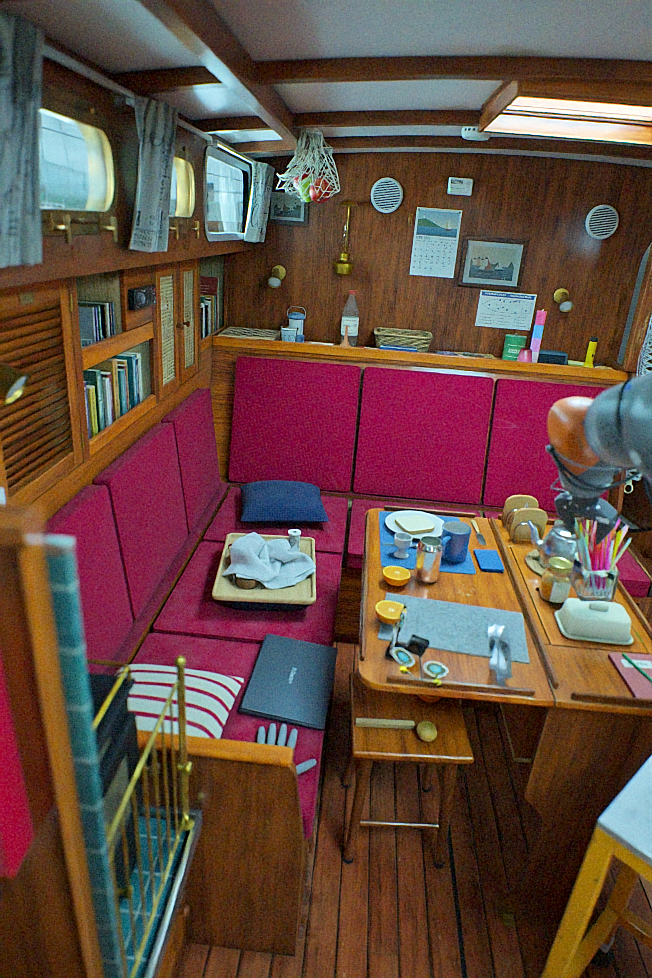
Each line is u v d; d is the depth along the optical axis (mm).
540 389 2754
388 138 2305
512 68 1241
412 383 2780
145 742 1197
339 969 1416
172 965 1318
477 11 987
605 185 2764
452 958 1454
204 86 1310
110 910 783
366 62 1257
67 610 602
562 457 1159
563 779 1368
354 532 2531
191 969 1393
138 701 1416
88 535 1530
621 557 2476
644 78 1229
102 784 906
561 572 1532
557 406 1158
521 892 1522
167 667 1555
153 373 2111
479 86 1504
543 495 2812
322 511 2505
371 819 1631
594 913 1534
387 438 2813
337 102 1701
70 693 643
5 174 842
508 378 2814
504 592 1605
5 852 644
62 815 678
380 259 2962
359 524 2596
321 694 1614
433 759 1496
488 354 3050
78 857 721
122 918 1073
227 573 1982
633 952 1488
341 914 1535
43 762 658
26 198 910
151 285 1948
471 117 1805
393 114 1818
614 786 1365
